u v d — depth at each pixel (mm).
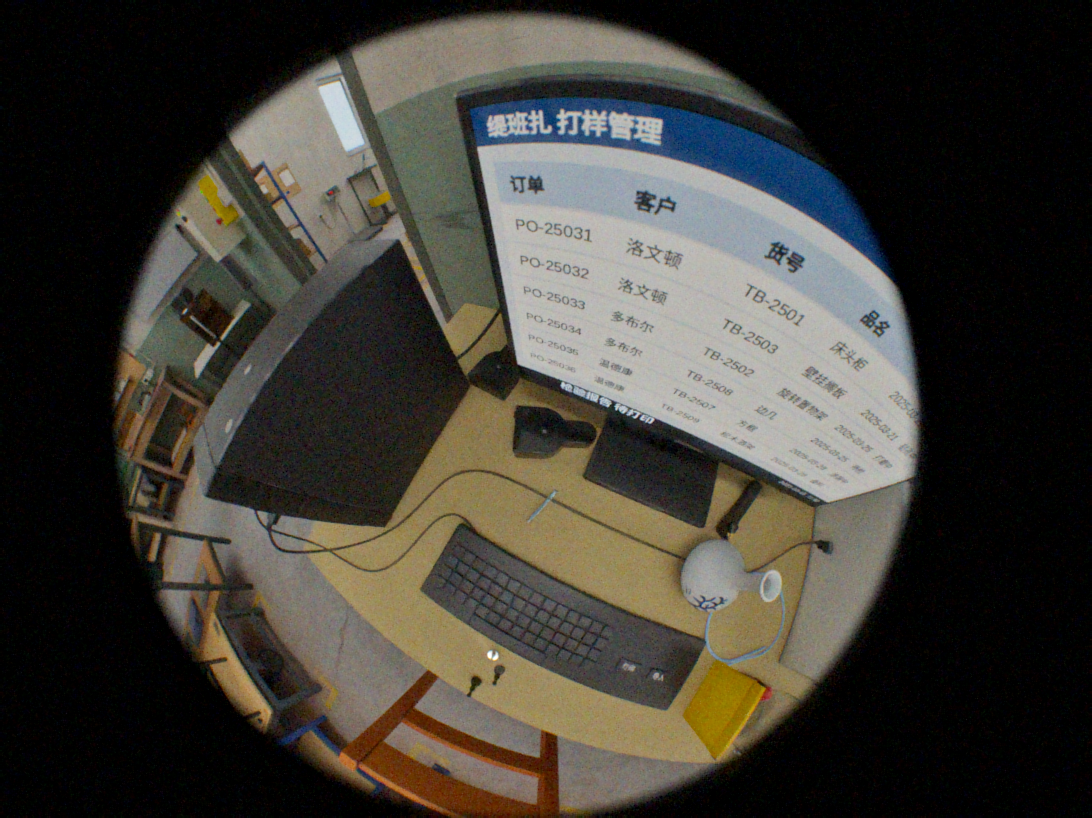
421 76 141
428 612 309
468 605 297
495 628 279
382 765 146
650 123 58
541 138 86
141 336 798
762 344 119
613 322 183
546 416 396
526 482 384
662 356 184
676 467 349
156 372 1075
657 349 181
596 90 54
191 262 1035
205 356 1449
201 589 581
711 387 178
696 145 57
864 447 97
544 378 309
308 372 177
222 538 1029
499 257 178
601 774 431
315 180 1880
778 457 185
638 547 320
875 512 134
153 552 865
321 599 932
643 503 337
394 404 299
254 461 147
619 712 207
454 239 419
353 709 644
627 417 292
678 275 121
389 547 358
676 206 88
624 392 252
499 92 67
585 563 322
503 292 214
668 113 50
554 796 144
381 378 263
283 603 910
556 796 144
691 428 239
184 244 870
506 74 133
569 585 305
